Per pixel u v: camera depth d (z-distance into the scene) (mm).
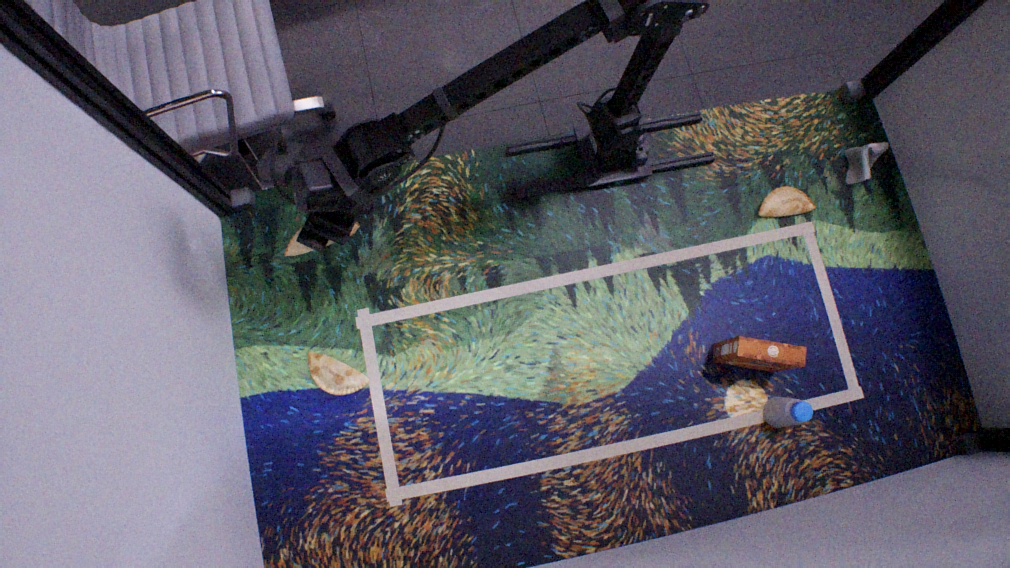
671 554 993
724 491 1140
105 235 799
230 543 990
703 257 1238
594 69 2229
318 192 804
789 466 1150
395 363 1189
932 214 1211
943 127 1130
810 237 1249
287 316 1207
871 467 1149
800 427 1166
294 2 2287
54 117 717
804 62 2247
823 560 784
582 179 1254
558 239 1244
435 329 1204
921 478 1059
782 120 1306
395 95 2201
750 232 1250
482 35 2256
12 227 610
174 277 989
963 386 1183
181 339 973
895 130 1270
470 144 2161
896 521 859
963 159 1097
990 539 681
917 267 1237
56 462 611
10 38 623
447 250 1238
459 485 1141
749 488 1141
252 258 1232
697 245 1243
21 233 624
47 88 709
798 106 1314
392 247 1238
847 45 2268
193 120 1646
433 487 1140
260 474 1142
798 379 1186
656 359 1193
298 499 1133
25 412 580
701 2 728
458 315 1210
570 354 1195
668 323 1209
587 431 1164
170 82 1673
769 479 1145
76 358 685
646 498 1137
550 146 1272
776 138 1297
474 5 2285
